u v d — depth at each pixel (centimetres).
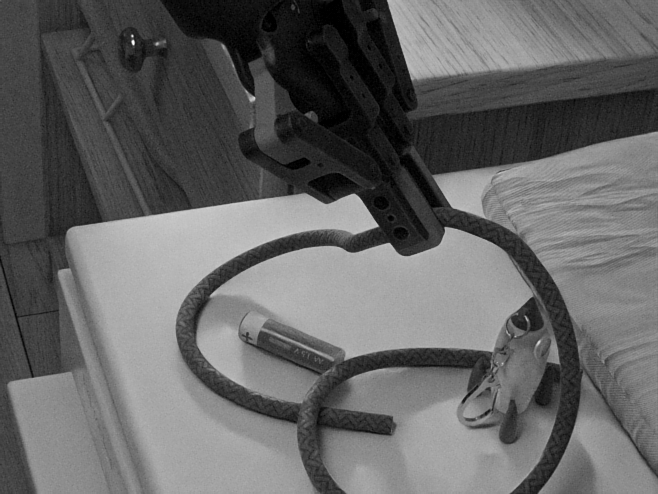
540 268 65.0
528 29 92.2
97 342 74.8
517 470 69.4
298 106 61.7
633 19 94.1
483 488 68.4
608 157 82.9
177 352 73.4
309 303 76.8
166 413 70.4
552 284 65.0
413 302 77.4
